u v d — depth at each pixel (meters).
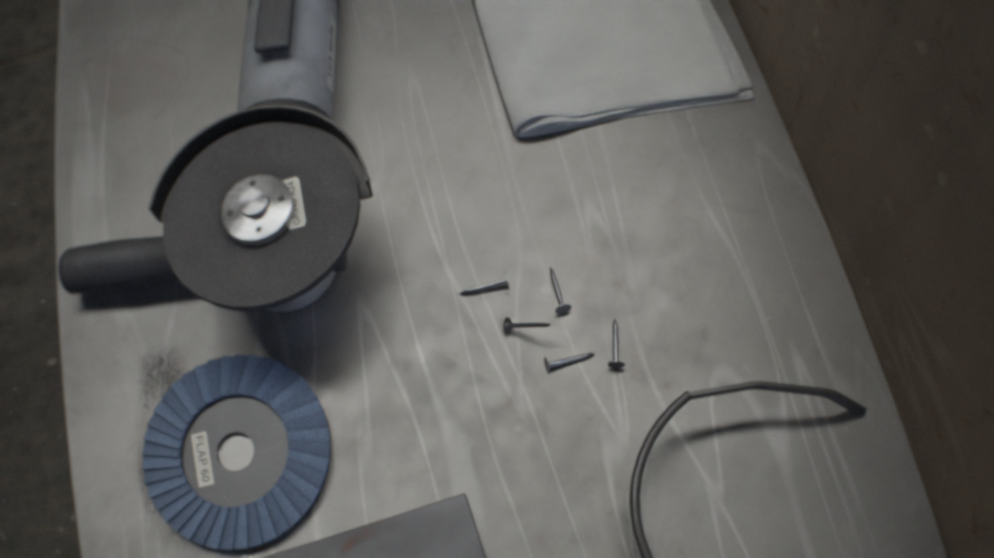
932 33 0.425
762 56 0.640
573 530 0.543
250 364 0.560
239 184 0.520
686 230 0.607
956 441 0.504
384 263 0.593
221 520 0.528
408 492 0.546
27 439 1.438
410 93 0.636
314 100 0.572
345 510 0.542
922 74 0.445
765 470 0.558
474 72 0.643
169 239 0.514
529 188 0.614
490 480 0.550
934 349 0.507
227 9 0.659
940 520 0.543
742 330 0.586
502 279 0.585
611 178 0.618
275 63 0.568
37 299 1.520
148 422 0.545
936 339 0.502
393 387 0.567
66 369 0.563
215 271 0.507
